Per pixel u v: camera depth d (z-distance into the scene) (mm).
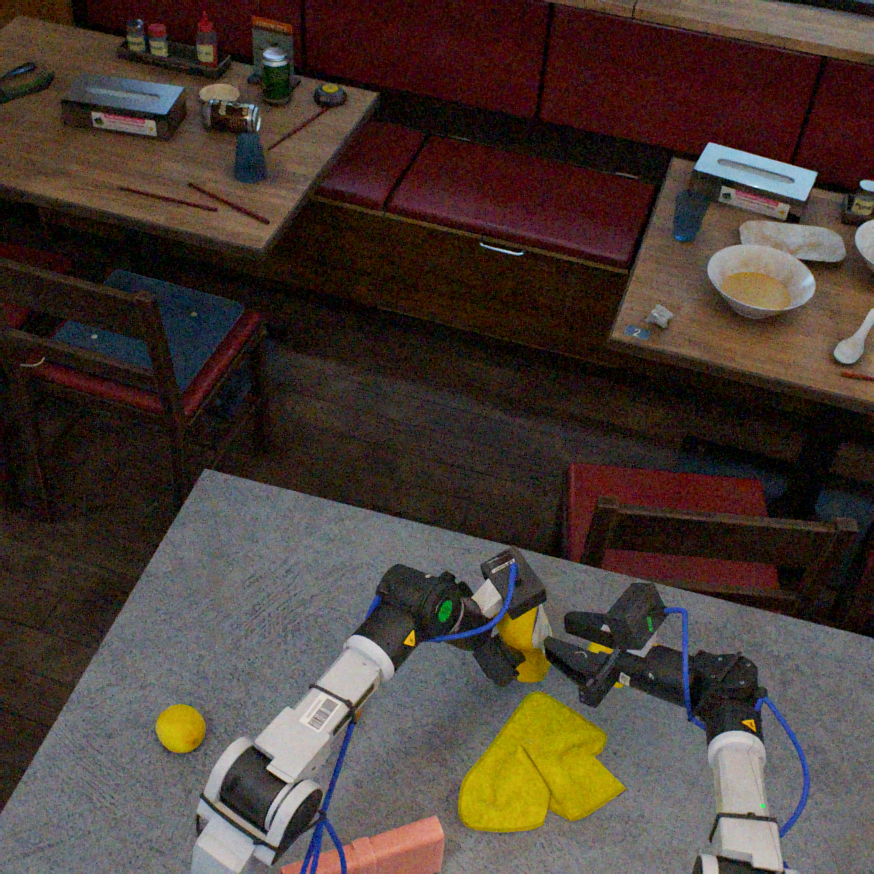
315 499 1898
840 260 2509
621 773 1582
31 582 2673
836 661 1728
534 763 1557
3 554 2725
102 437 3004
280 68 2763
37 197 2531
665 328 2318
